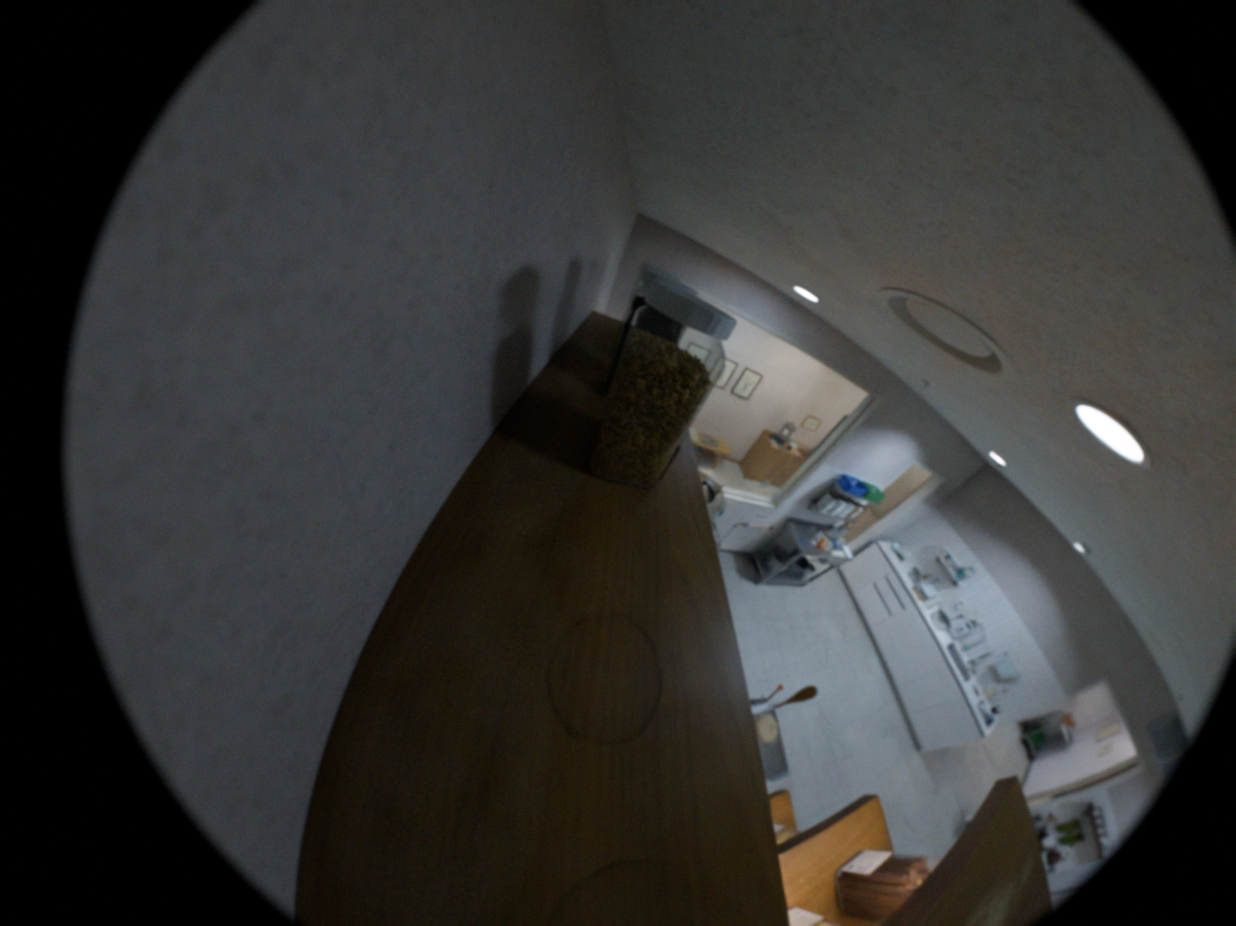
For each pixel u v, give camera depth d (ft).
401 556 0.470
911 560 10.602
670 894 0.217
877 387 5.881
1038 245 0.342
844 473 7.915
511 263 0.617
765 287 4.366
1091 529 1.771
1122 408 0.408
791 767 5.137
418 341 0.383
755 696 6.523
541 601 0.579
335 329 0.217
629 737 0.434
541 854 0.227
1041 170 0.198
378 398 0.326
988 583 7.356
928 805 4.338
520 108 0.333
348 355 0.248
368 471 0.337
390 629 0.389
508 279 0.638
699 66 0.451
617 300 4.362
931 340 1.667
